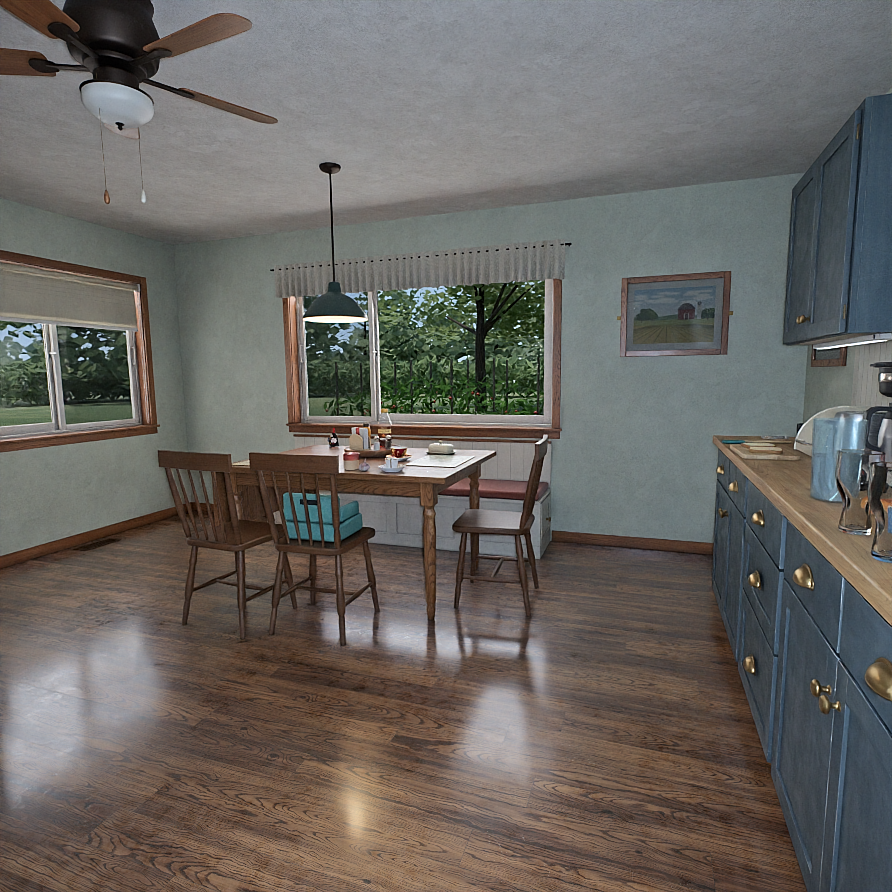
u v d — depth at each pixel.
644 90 2.405
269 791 1.706
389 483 2.862
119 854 1.487
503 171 3.342
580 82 2.333
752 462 2.055
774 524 1.644
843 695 1.057
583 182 3.552
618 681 2.290
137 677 2.369
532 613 2.952
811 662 1.283
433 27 1.951
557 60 2.167
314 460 2.490
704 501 3.842
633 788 1.699
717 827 1.550
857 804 0.996
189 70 2.203
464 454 3.465
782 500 1.458
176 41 1.656
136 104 1.783
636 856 1.460
